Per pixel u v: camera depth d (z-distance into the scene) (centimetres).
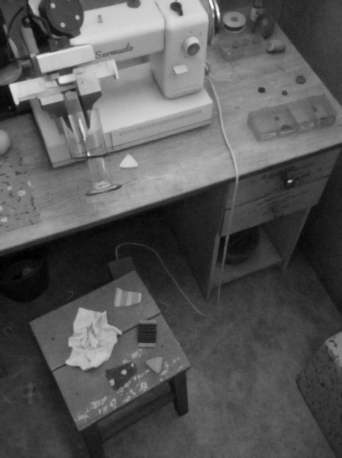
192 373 167.8
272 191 133.4
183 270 188.2
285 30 157.7
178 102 117.6
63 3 80.2
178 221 182.7
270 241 186.4
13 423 158.7
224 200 129.5
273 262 181.7
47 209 110.0
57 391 163.9
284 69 135.5
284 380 167.5
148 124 115.3
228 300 182.1
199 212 153.4
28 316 177.2
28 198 111.3
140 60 136.1
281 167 125.8
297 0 147.6
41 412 160.5
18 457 153.7
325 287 184.6
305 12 145.7
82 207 110.5
